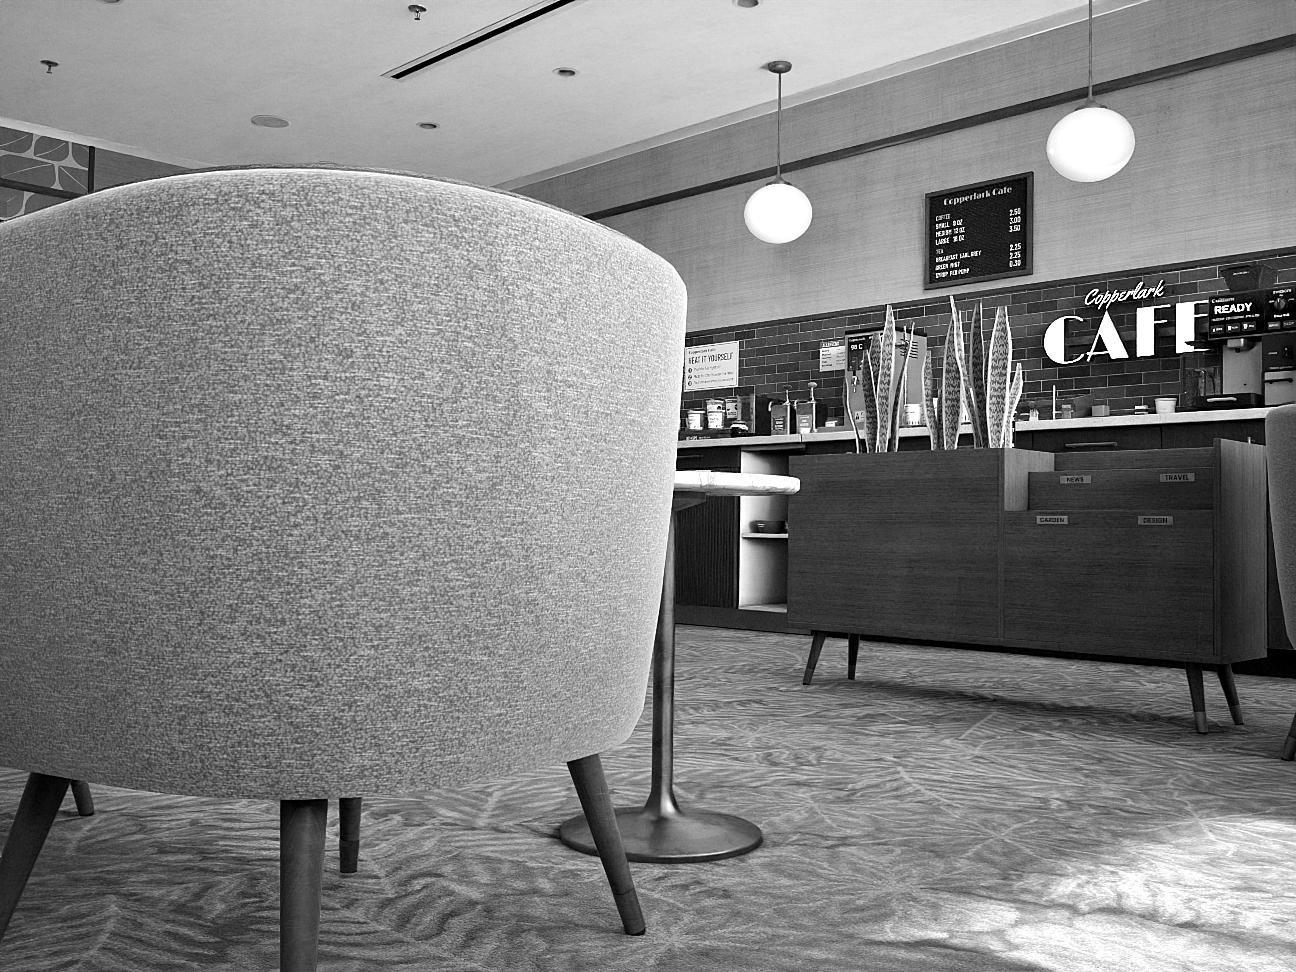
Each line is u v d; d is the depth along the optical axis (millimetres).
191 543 983
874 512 3610
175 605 989
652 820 1828
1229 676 3104
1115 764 2529
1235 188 4893
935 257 5846
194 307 975
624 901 1401
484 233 1035
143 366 988
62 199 7294
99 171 7447
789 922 1463
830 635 5565
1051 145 4882
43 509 1046
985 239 5658
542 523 1100
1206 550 2933
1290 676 4192
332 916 1457
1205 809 2118
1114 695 3653
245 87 6505
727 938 1402
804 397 6376
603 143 7346
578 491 1139
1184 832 1948
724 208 6840
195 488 979
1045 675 4158
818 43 5797
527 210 1075
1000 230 5605
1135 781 2354
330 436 980
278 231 971
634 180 7366
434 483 1017
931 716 3164
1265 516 3114
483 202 1039
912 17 5489
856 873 1680
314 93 6578
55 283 1030
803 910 1511
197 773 1002
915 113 5975
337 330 980
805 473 3796
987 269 5648
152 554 992
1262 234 4814
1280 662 4217
